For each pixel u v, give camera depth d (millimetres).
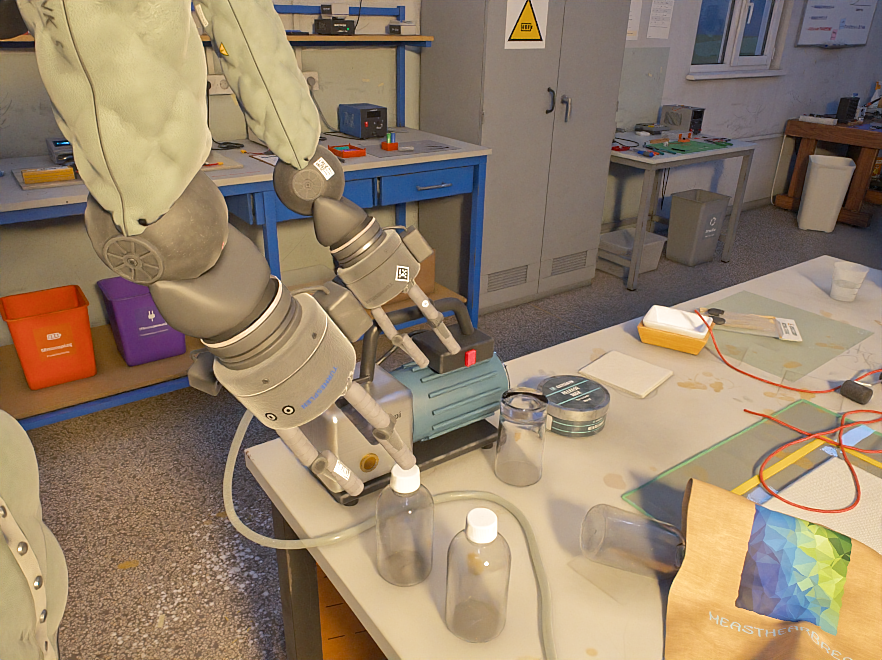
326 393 443
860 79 5877
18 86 2415
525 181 3309
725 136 5024
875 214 5546
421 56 3276
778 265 4330
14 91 2414
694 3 4302
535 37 3024
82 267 2761
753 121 5165
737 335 1319
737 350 1259
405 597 710
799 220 5110
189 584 1828
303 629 1038
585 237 3724
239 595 1798
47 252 2665
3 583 448
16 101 2428
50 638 530
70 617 1720
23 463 492
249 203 2392
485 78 2948
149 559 1907
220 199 391
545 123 3247
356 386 466
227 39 643
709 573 717
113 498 2138
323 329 440
